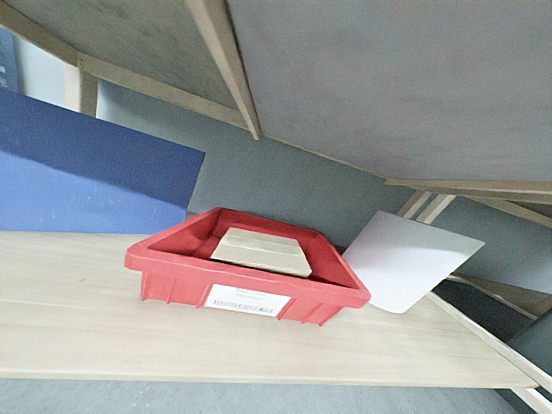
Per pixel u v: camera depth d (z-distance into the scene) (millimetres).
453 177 227
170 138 495
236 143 517
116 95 440
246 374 159
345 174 594
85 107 395
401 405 286
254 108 203
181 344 167
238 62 118
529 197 342
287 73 113
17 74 406
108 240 289
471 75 76
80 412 185
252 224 419
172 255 171
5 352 127
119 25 223
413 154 189
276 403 241
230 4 77
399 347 246
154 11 181
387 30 68
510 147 122
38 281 187
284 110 175
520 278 967
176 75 324
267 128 260
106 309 179
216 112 418
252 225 420
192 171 316
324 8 67
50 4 222
